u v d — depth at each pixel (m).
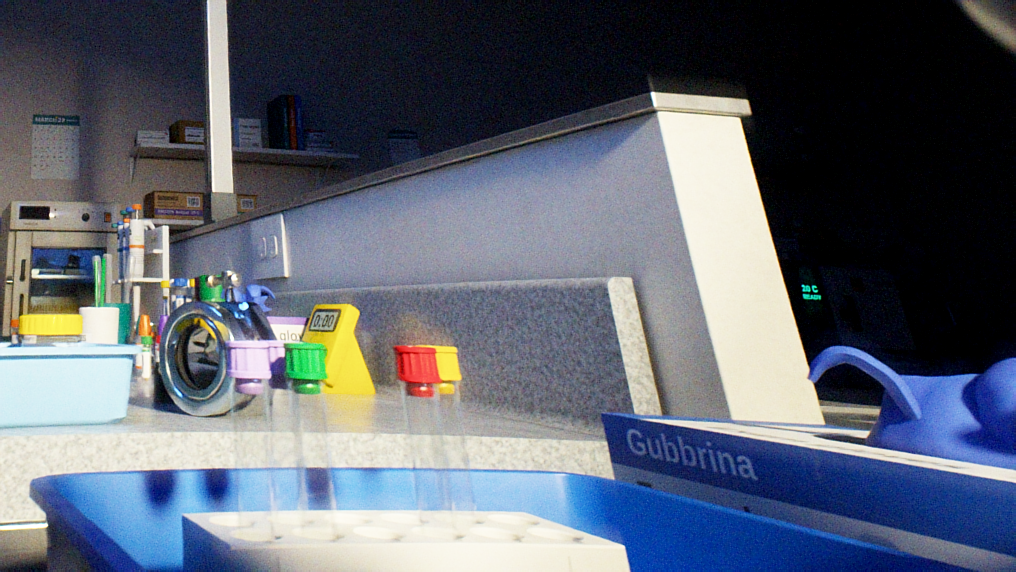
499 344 0.766
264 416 0.668
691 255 0.622
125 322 1.328
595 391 0.663
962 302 4.527
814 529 0.366
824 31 5.023
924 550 0.333
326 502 0.393
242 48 4.275
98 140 3.976
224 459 0.562
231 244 1.495
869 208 4.717
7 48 4.021
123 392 0.605
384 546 0.305
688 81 4.748
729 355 0.603
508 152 0.805
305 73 4.304
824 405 1.134
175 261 1.822
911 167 4.745
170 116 4.085
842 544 0.325
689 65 4.782
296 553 0.297
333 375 0.916
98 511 0.368
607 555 0.323
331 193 1.125
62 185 3.878
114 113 4.032
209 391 0.654
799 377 0.608
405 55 4.453
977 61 4.520
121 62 4.118
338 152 4.209
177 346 0.686
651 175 0.655
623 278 0.660
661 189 0.646
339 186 1.105
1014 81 4.386
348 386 0.926
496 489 0.415
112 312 1.064
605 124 0.699
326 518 0.343
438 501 0.406
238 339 0.654
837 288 3.827
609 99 4.617
